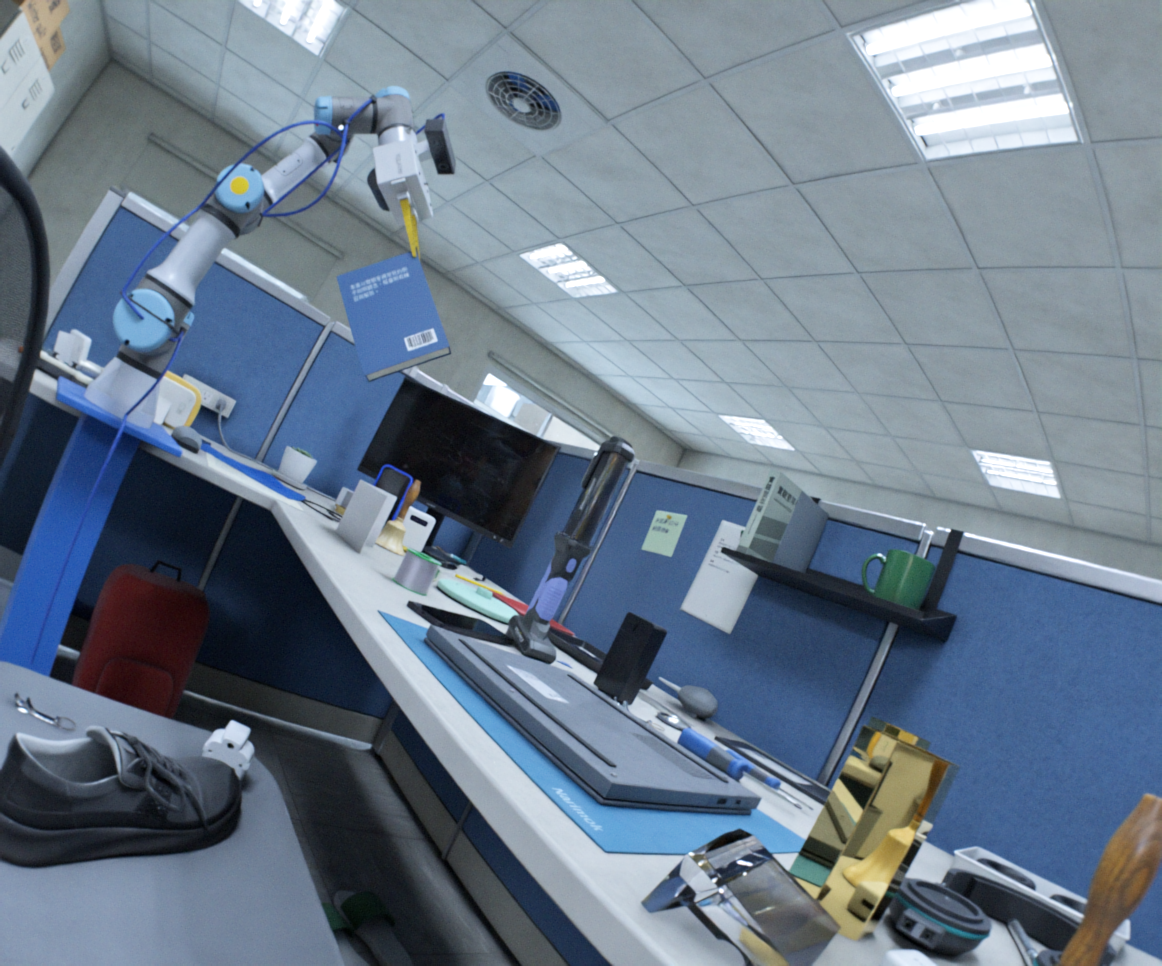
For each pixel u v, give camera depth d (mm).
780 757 1003
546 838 329
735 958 264
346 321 5053
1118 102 1227
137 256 1376
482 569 1952
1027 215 1827
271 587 1730
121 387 857
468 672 584
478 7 2113
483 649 674
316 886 1143
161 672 1285
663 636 864
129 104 3706
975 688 815
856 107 1829
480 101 2746
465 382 5763
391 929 1124
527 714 504
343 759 1816
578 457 1846
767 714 1060
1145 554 3397
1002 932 420
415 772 1751
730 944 278
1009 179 1735
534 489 1658
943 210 2051
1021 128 1596
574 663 1024
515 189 3476
